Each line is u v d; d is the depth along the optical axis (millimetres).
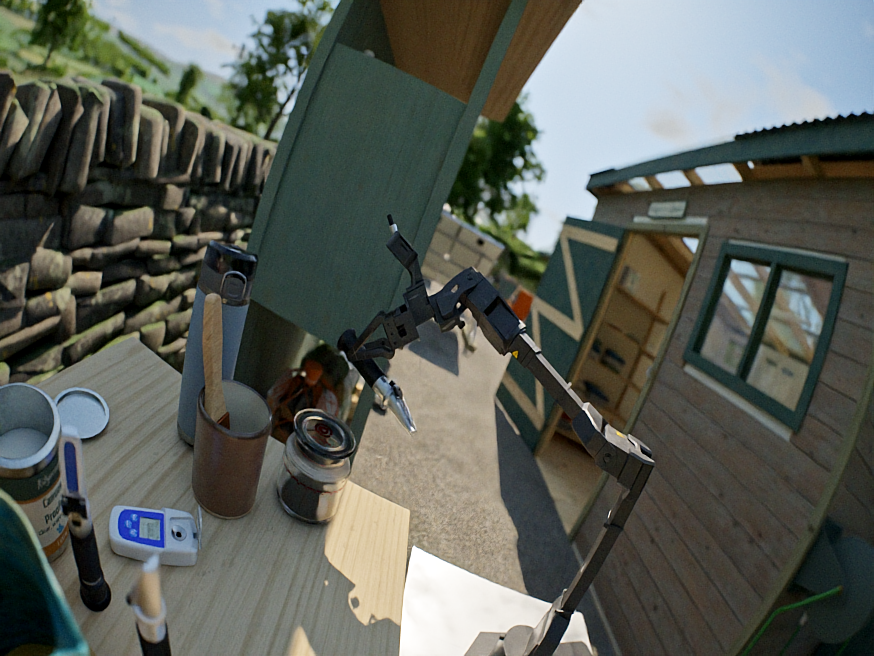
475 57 1421
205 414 343
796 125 1101
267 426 394
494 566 1742
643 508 1731
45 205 528
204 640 236
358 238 999
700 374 1680
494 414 3731
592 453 455
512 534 2066
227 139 1420
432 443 2595
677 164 2176
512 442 3322
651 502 1690
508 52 1305
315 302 1024
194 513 351
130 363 463
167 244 1213
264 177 1930
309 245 994
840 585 562
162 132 969
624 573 1651
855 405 715
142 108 871
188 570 286
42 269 550
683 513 1443
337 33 874
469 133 949
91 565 168
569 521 2488
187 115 1124
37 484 146
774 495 982
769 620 762
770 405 1143
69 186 576
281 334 1517
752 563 957
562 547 2156
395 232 545
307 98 904
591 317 3080
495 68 918
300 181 960
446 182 971
